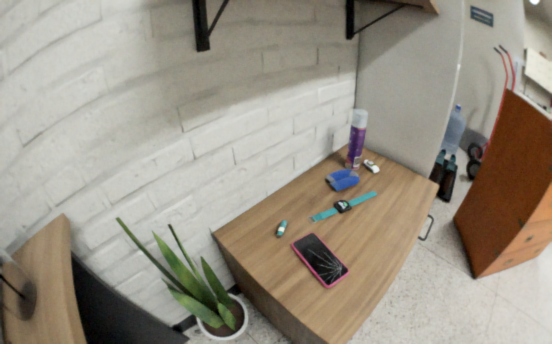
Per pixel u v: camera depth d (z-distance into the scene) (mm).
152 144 362
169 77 327
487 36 918
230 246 531
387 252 485
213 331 581
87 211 295
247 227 579
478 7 801
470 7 875
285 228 572
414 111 637
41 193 206
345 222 575
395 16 495
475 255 752
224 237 553
